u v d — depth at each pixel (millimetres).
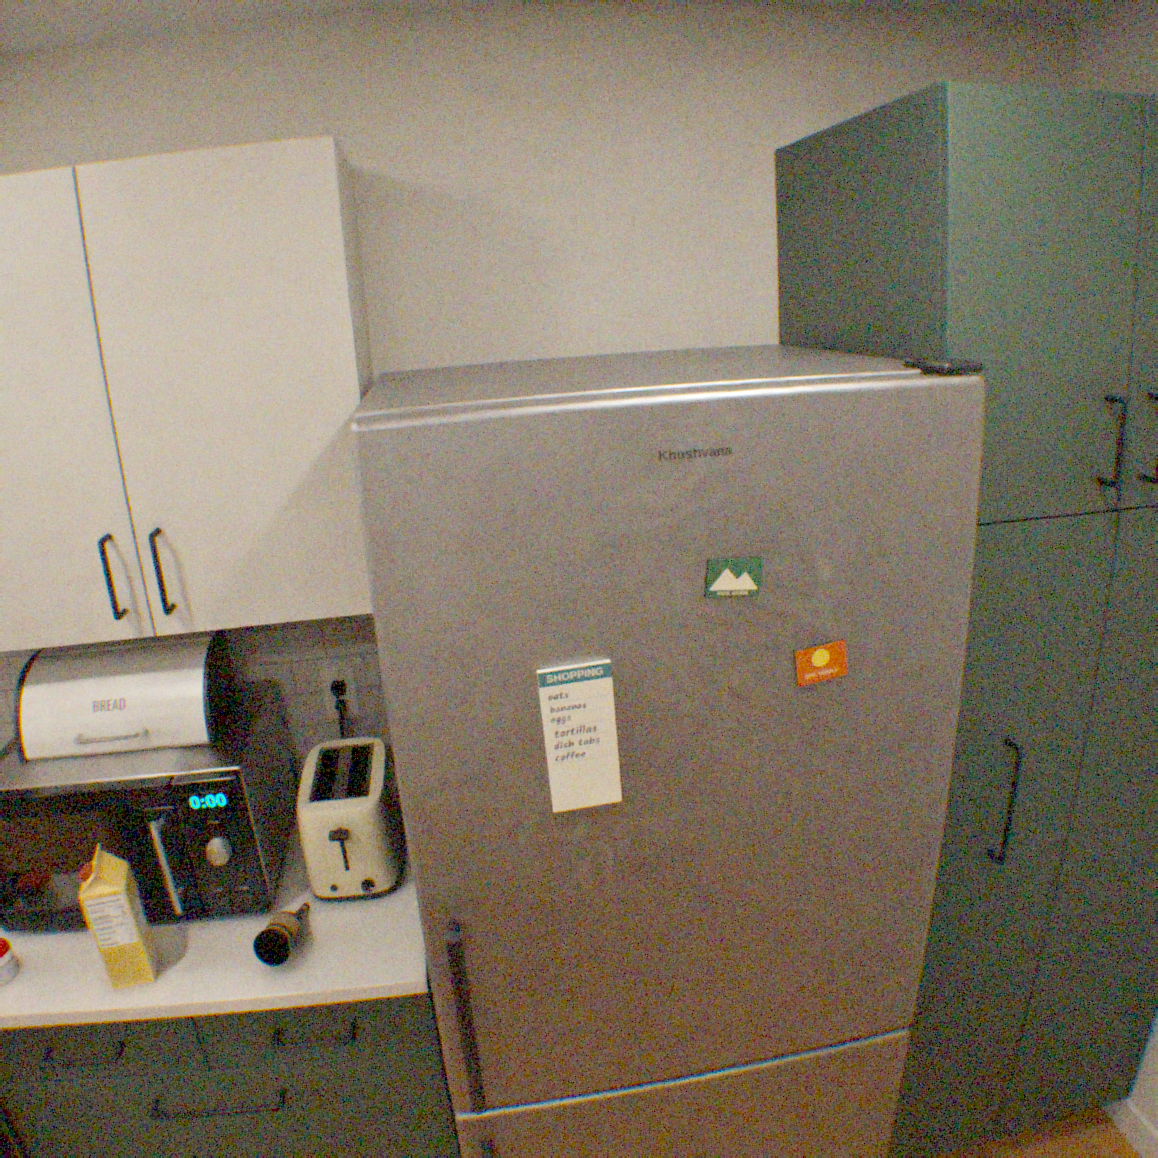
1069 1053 1610
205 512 1315
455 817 1076
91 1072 1286
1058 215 1081
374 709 1797
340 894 1442
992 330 1117
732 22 1496
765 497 1005
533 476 961
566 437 953
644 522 994
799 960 1232
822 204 1415
